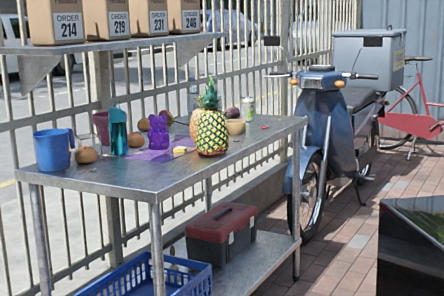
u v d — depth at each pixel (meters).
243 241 2.785
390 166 5.056
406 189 4.409
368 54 4.177
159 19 2.411
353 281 2.951
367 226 3.687
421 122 5.183
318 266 3.134
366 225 3.705
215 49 3.302
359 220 3.793
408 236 1.834
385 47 4.107
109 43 2.051
